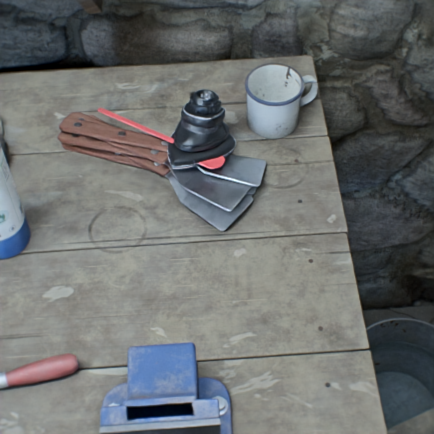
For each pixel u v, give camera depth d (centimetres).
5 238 107.7
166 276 109.7
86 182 119.9
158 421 83.8
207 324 105.2
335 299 107.2
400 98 148.5
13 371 99.3
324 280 109.0
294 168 120.9
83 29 130.5
